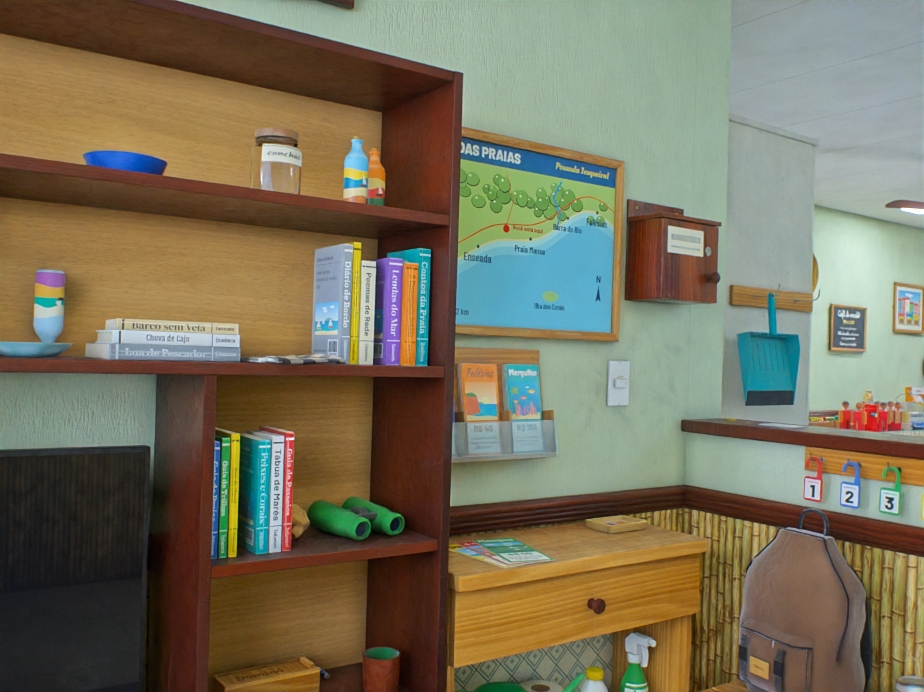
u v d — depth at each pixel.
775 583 1.856
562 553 1.790
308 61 1.487
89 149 1.465
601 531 2.030
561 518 2.121
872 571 1.937
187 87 1.560
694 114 2.410
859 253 6.785
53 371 1.189
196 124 1.571
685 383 2.398
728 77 2.495
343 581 1.754
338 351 1.507
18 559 1.281
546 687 1.971
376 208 1.482
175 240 1.551
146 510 1.390
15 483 1.278
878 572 1.925
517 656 2.014
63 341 1.444
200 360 1.367
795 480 2.113
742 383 2.511
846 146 4.675
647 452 2.312
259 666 1.610
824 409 6.523
